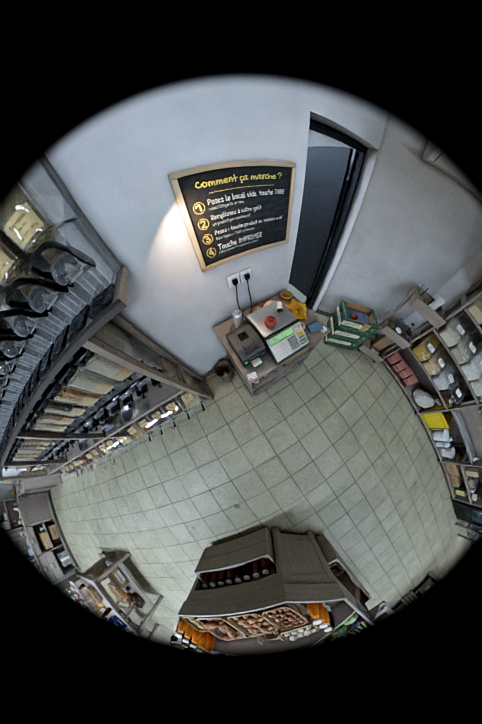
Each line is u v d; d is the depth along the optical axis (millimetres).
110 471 1303
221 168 250
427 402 969
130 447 1447
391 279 932
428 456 868
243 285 876
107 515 991
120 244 329
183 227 413
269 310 895
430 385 1049
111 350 395
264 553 601
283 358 850
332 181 516
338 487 1053
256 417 1486
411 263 667
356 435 1247
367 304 1367
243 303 1031
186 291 695
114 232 281
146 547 826
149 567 654
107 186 143
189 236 457
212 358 1478
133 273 453
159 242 415
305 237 1174
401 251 654
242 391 1615
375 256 857
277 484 1176
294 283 1847
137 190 210
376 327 1134
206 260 595
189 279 644
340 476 1101
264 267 823
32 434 288
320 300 1707
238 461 1319
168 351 1007
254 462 1299
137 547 806
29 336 172
